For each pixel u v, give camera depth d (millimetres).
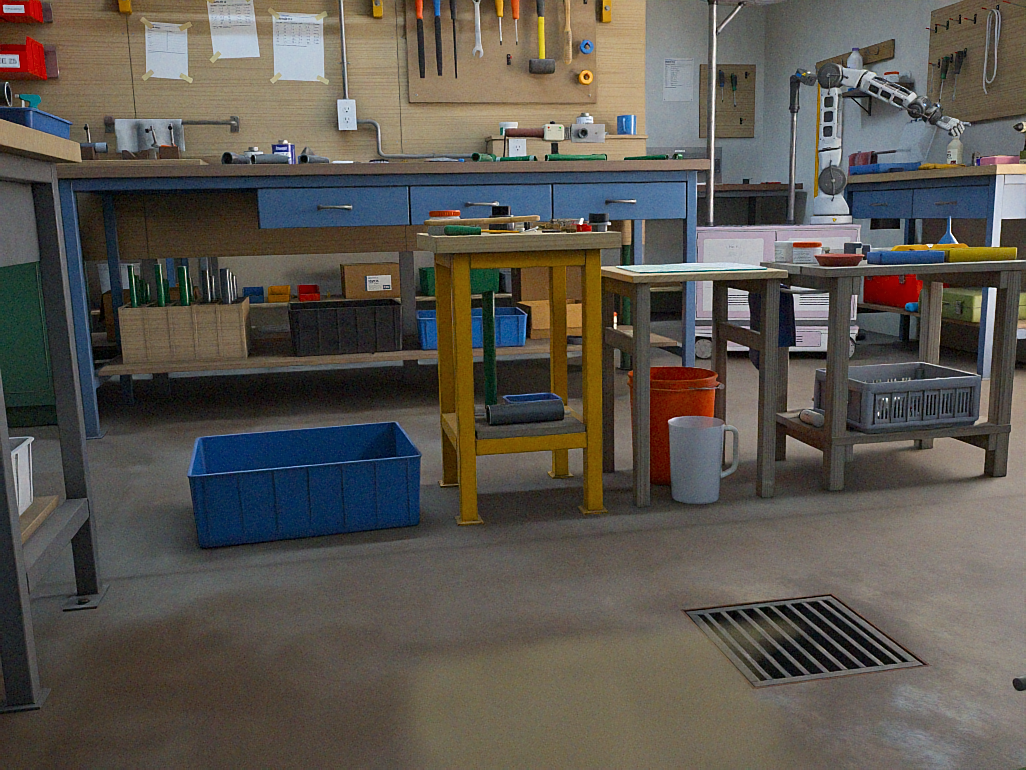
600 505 2271
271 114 3734
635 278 2186
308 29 3706
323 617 1712
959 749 1255
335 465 2117
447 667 1513
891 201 4402
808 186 6004
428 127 3866
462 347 2134
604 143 3873
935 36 4676
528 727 1331
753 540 2059
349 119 3751
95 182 3025
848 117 5509
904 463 2644
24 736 1336
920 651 1532
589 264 2161
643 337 2228
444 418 2426
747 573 1874
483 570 1920
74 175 2982
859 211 4667
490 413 2219
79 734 1338
